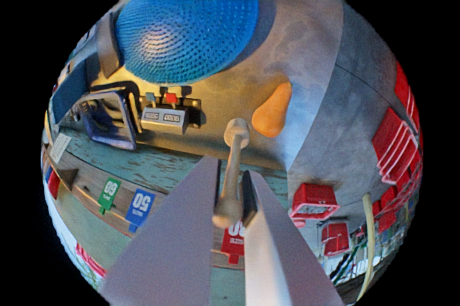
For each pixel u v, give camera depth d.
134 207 0.289
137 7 0.130
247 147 0.441
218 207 0.058
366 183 1.687
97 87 0.331
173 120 0.355
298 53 0.238
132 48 0.214
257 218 0.054
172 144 0.478
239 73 0.296
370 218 1.551
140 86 0.336
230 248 0.267
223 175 0.456
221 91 0.333
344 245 2.049
